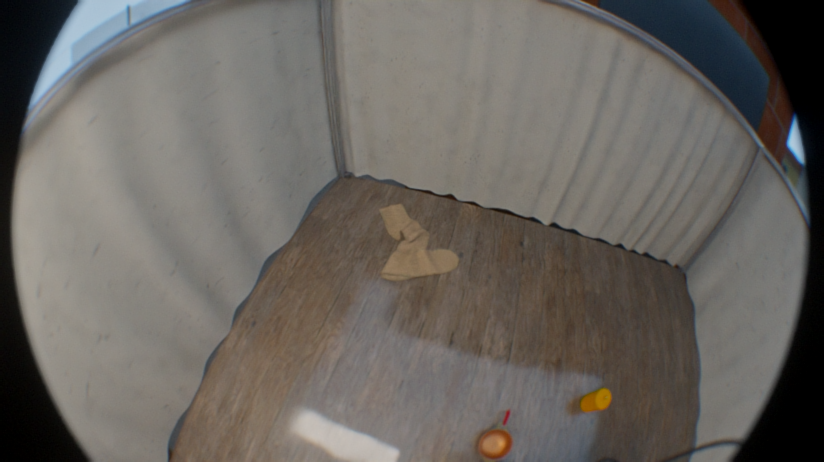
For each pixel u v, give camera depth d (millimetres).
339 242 764
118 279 232
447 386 502
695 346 447
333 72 683
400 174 926
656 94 402
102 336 170
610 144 573
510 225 831
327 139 845
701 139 384
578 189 717
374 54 632
